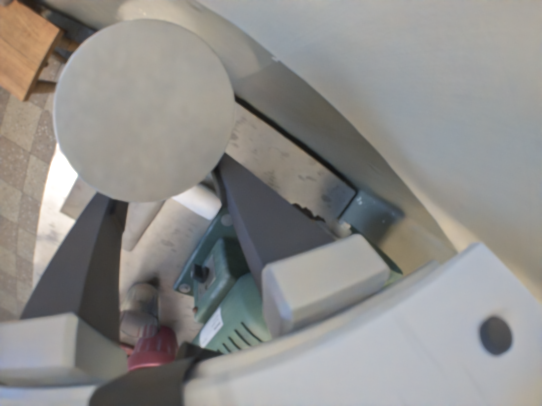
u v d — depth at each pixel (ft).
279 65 0.384
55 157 0.936
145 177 0.199
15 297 3.564
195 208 1.142
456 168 0.268
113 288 0.165
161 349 1.346
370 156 0.580
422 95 0.193
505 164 0.167
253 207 0.189
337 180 1.464
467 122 0.171
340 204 1.552
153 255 1.333
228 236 1.359
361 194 1.553
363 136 0.466
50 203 1.014
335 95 0.359
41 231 1.050
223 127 0.217
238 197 0.202
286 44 0.286
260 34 0.298
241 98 1.171
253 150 1.240
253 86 0.700
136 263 1.323
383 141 0.406
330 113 0.474
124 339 1.568
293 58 0.319
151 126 0.183
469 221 0.404
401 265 1.077
